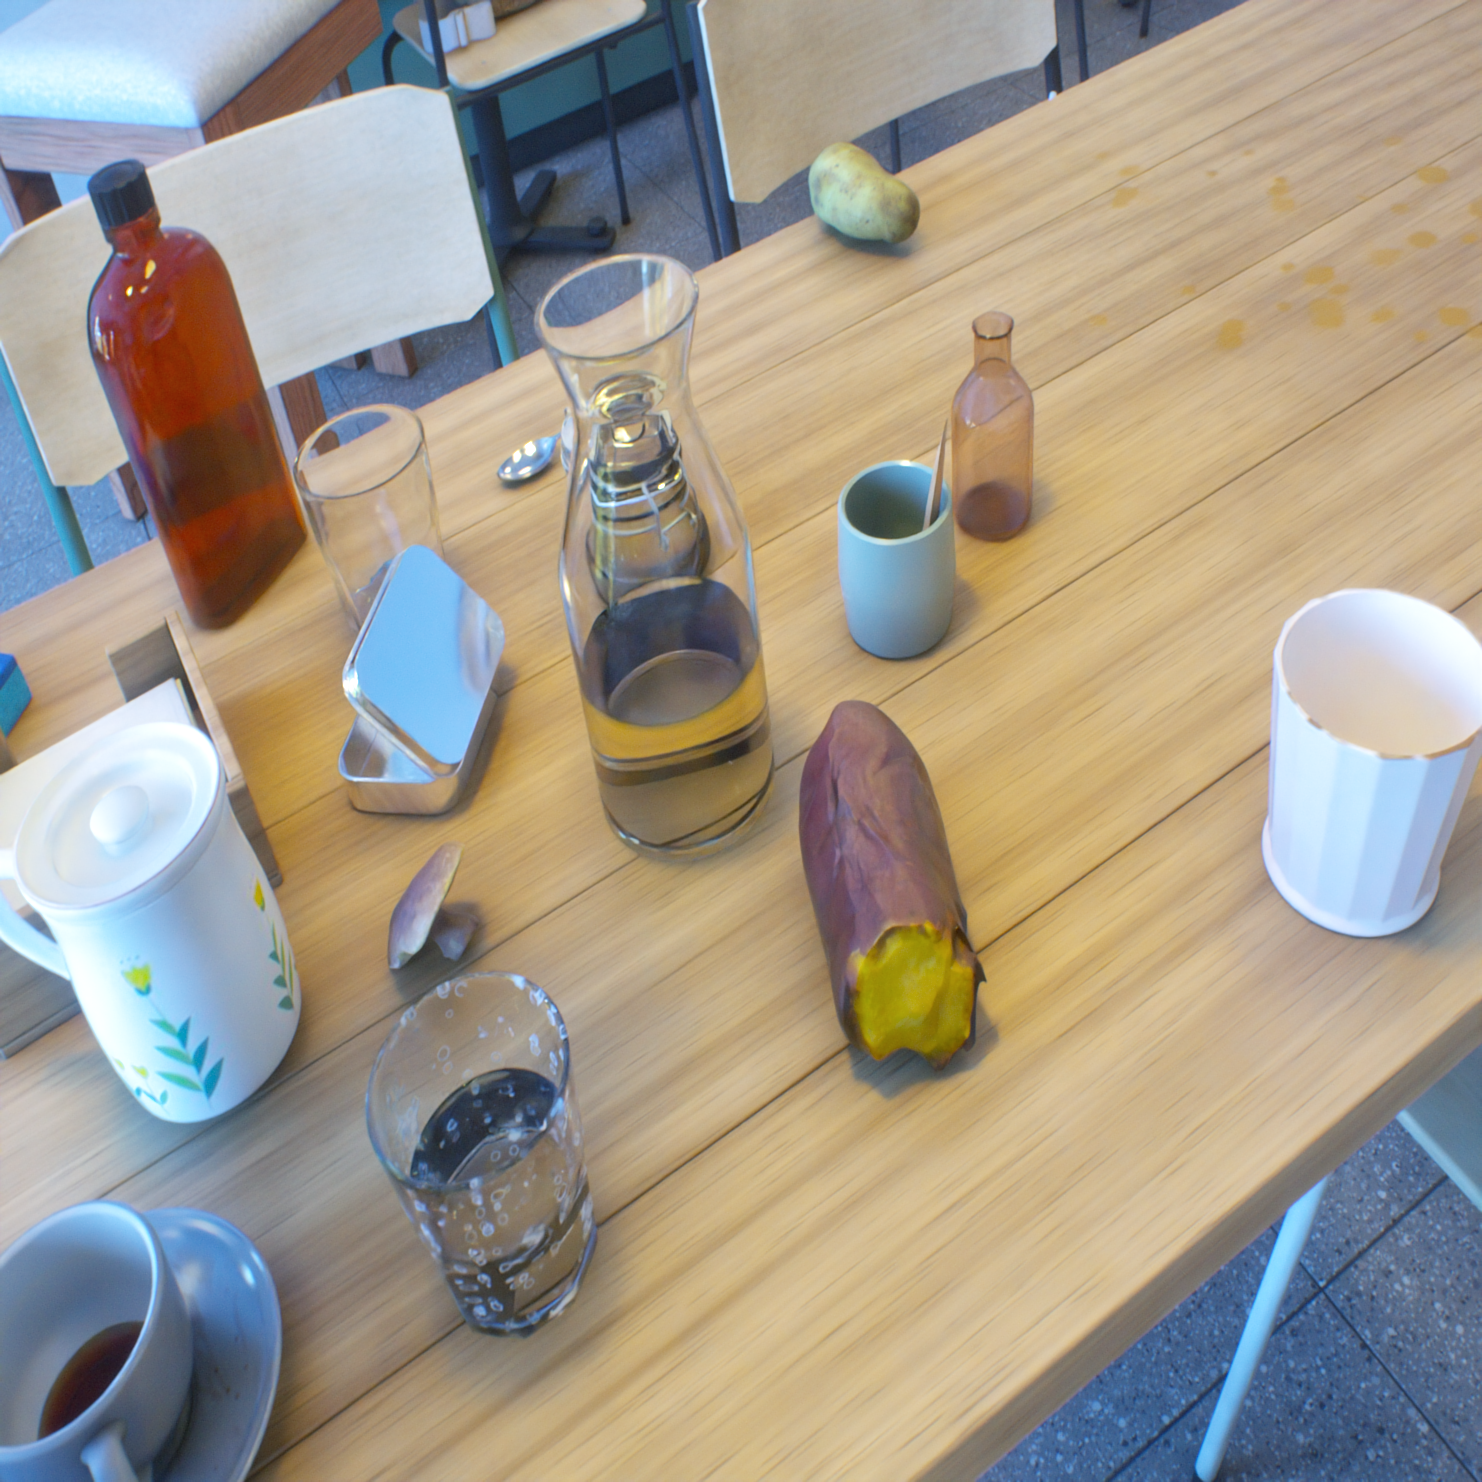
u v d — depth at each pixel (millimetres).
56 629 873
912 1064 587
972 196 1070
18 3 2834
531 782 727
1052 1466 1221
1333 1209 1334
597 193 2975
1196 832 645
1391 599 595
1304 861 594
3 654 815
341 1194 585
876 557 712
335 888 697
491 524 880
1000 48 1408
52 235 1096
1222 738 680
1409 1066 560
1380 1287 1281
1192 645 724
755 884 661
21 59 1945
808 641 767
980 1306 517
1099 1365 524
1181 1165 541
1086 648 733
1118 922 619
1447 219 954
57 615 882
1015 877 643
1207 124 1092
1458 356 852
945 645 750
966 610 766
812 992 617
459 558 862
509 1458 505
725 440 904
